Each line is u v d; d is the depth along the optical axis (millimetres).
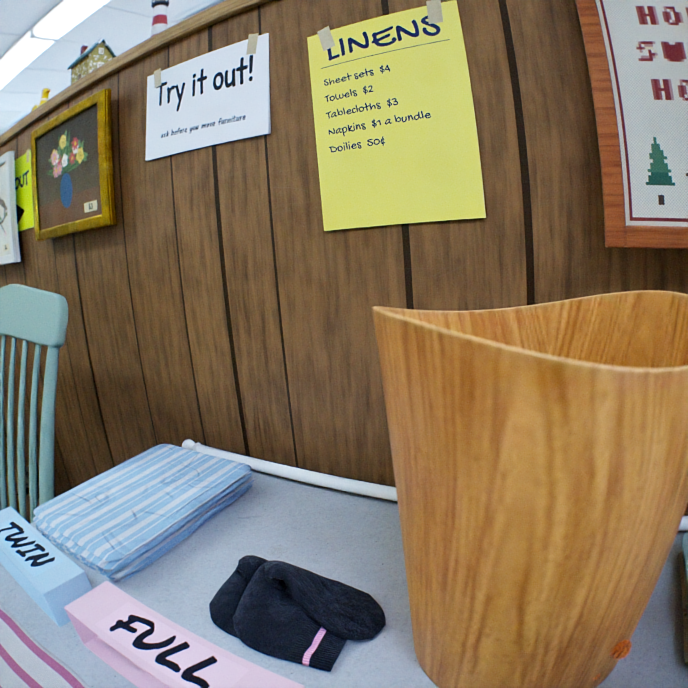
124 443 1019
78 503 588
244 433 815
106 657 357
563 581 240
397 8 545
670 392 207
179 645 331
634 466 217
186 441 834
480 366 232
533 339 448
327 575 507
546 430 222
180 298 825
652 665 291
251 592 428
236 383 799
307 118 641
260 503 673
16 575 460
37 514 552
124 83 807
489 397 233
